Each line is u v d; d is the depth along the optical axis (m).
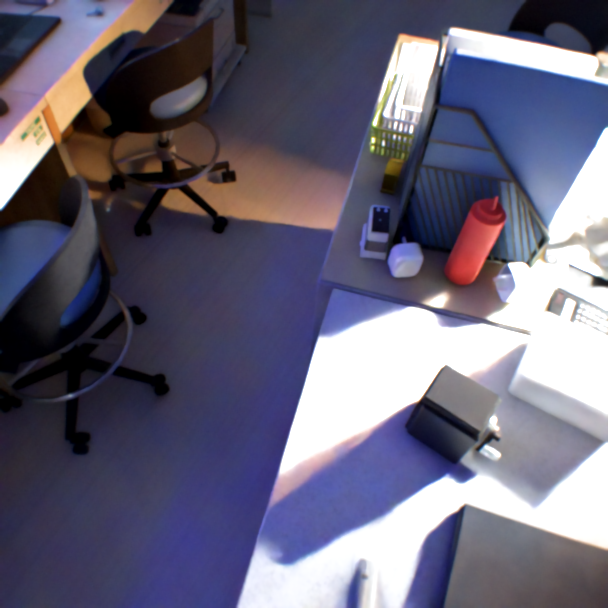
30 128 1.367
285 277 2.050
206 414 1.735
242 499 1.591
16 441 1.669
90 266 1.217
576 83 0.660
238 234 2.165
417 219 0.928
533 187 0.815
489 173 0.813
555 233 0.951
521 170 0.794
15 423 1.702
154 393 1.772
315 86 2.722
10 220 1.905
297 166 2.394
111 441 1.679
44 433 1.687
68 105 1.500
